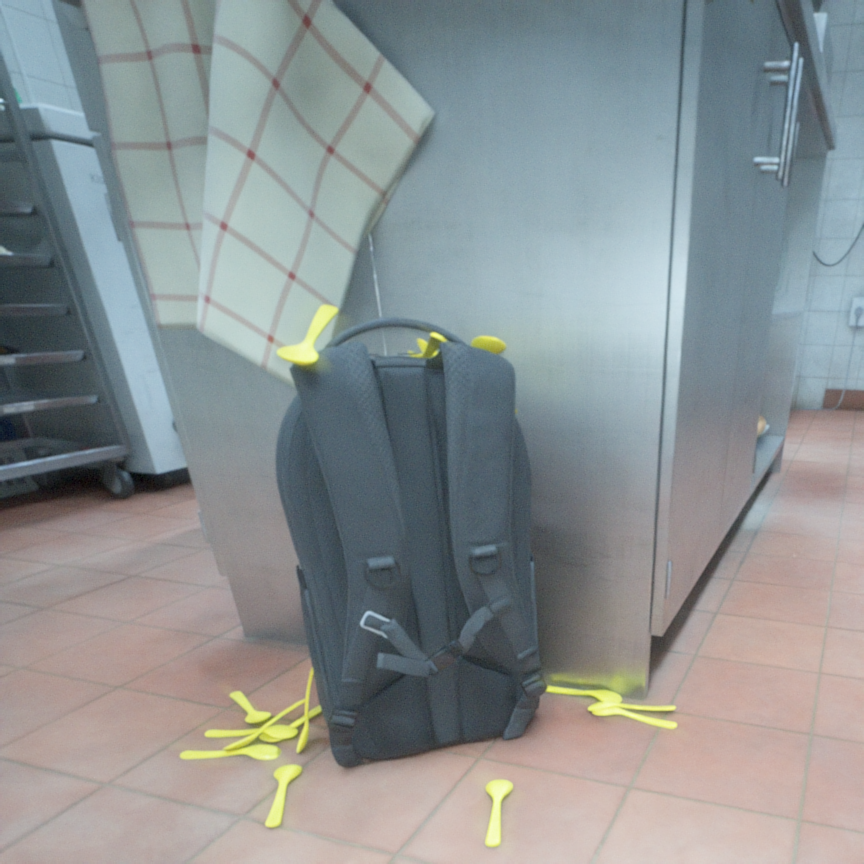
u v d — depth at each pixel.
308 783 0.852
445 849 0.752
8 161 1.613
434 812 0.807
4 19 2.023
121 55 0.722
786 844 0.763
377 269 0.838
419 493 0.740
